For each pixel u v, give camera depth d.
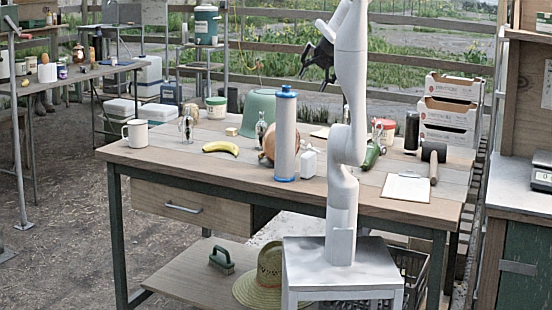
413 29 22.467
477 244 3.189
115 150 2.033
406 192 1.683
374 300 1.760
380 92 6.173
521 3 1.777
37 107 6.543
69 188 4.201
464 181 1.807
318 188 1.712
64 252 3.180
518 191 1.554
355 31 1.387
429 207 1.581
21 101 6.747
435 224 1.517
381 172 1.876
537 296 1.464
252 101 2.246
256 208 1.874
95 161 4.868
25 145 4.570
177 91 6.488
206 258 2.577
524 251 1.460
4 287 2.739
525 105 1.860
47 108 6.678
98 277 2.931
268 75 9.567
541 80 1.818
